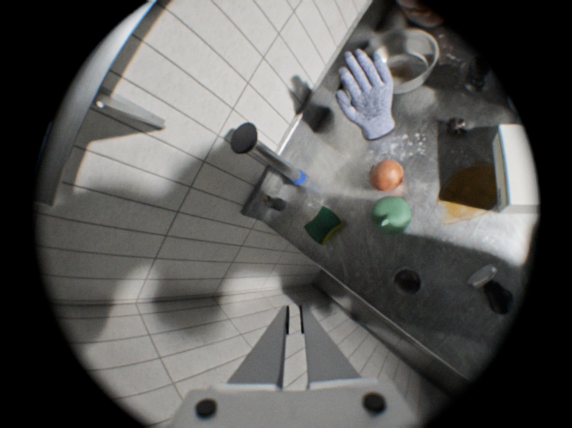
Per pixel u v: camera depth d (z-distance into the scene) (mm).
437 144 489
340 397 57
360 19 571
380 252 513
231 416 52
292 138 631
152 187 445
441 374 1007
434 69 519
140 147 391
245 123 450
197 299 713
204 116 449
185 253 593
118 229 433
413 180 504
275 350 110
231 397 60
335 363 94
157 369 422
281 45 481
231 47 411
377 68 397
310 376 86
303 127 640
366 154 579
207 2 335
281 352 107
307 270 1277
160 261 547
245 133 443
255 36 430
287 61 515
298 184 643
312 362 96
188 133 443
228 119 490
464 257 419
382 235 518
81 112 124
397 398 53
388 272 494
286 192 694
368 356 953
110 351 391
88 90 120
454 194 451
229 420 51
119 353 401
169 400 374
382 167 476
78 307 427
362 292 515
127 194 414
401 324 457
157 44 324
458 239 432
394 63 581
